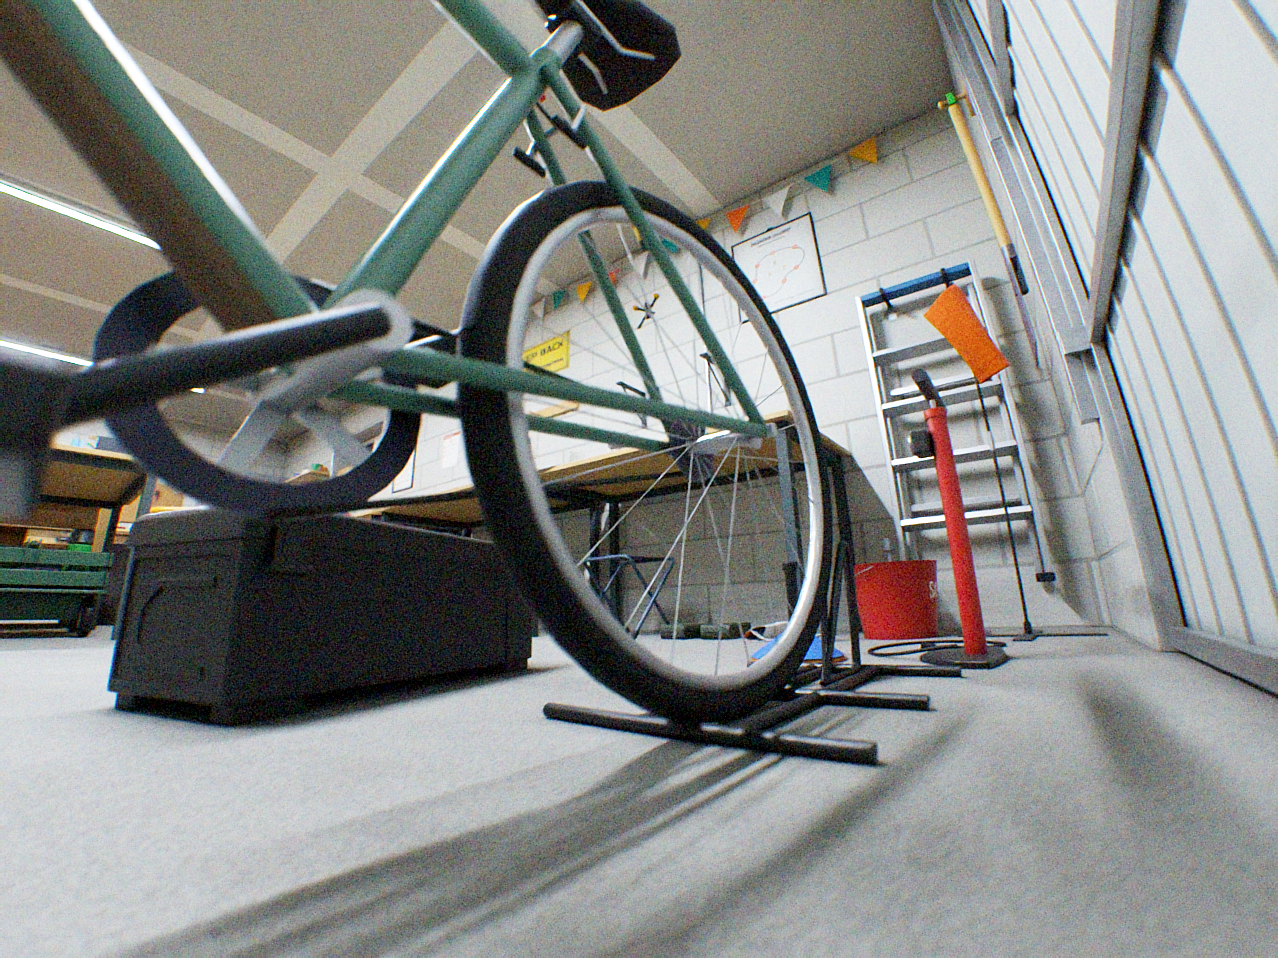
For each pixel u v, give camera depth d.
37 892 0.186
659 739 0.454
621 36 0.581
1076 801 0.266
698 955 0.161
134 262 2.817
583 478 2.252
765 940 0.168
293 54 1.745
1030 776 0.310
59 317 3.304
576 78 0.634
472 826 0.269
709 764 0.376
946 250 1.919
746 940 0.168
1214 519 0.578
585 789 0.328
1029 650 0.980
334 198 2.467
